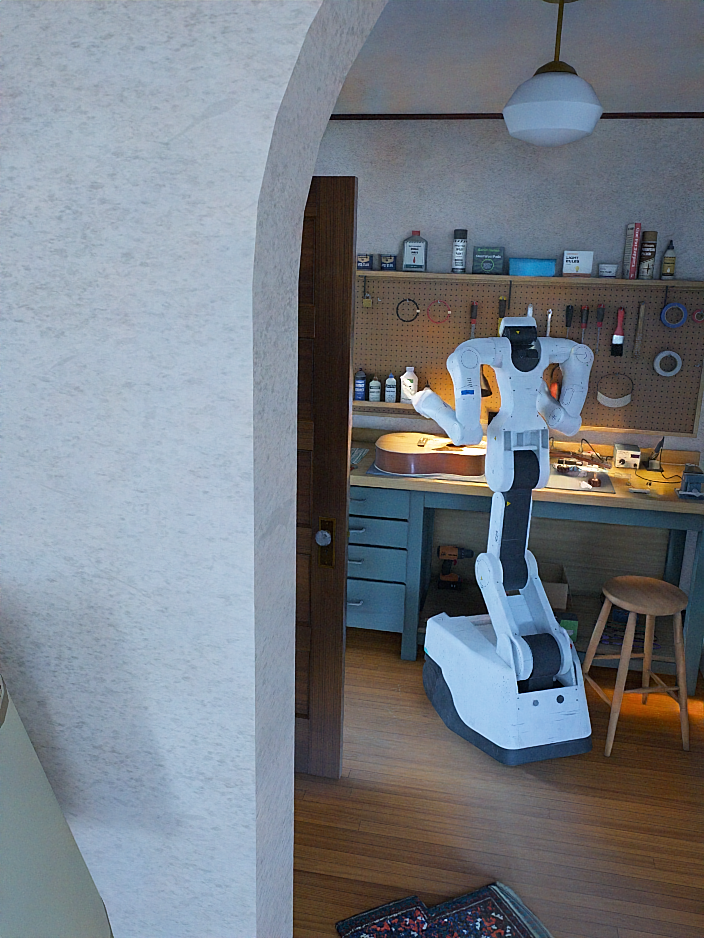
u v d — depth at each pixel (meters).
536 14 2.108
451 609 3.772
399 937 2.112
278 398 0.677
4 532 0.686
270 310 0.635
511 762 2.785
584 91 1.858
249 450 0.620
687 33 2.240
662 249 3.553
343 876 2.343
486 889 2.280
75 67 0.572
